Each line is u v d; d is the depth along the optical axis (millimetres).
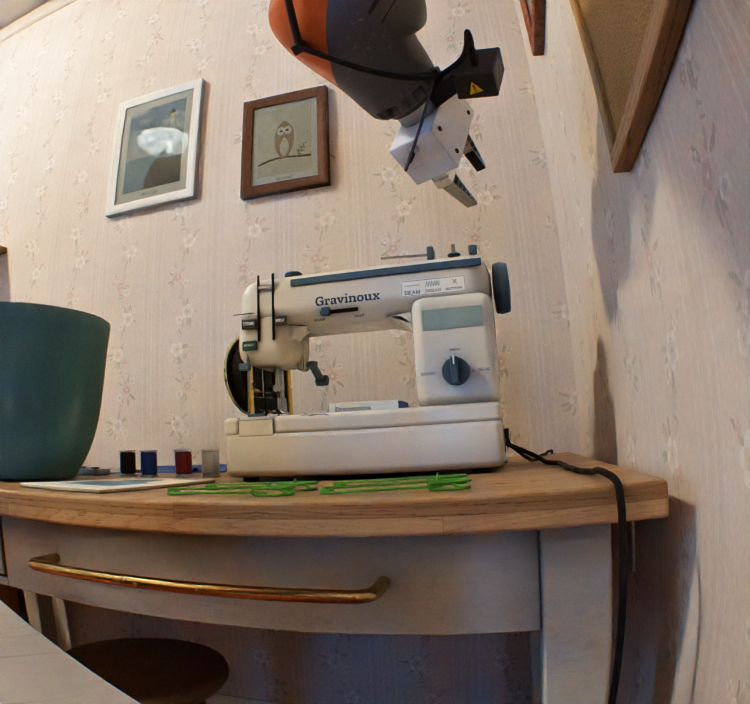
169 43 1498
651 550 538
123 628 1245
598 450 880
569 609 433
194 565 523
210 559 520
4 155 1596
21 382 665
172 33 1503
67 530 561
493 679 1056
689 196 361
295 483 559
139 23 1549
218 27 1465
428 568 478
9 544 578
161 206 1397
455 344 710
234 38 1443
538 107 1200
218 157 1382
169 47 1494
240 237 1330
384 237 1253
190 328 1321
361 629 481
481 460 667
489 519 422
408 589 478
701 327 370
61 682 128
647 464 556
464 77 586
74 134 1522
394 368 1203
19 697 110
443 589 472
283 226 1310
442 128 643
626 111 426
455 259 753
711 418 360
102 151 1480
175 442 1285
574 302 1037
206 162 1388
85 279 1418
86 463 1332
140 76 1499
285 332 788
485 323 707
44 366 690
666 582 474
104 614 1261
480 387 695
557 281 1158
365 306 765
